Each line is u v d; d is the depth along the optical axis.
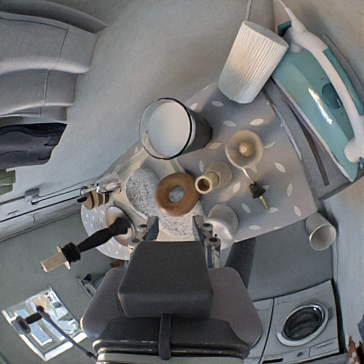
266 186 0.297
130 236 0.521
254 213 0.318
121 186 0.488
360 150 0.119
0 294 0.554
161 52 0.339
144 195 0.404
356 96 0.092
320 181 0.248
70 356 0.692
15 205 0.631
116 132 0.641
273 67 0.179
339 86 0.109
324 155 0.236
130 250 0.130
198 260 0.058
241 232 0.339
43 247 1.392
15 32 0.054
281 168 0.277
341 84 0.104
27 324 0.164
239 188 0.325
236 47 0.179
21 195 0.594
